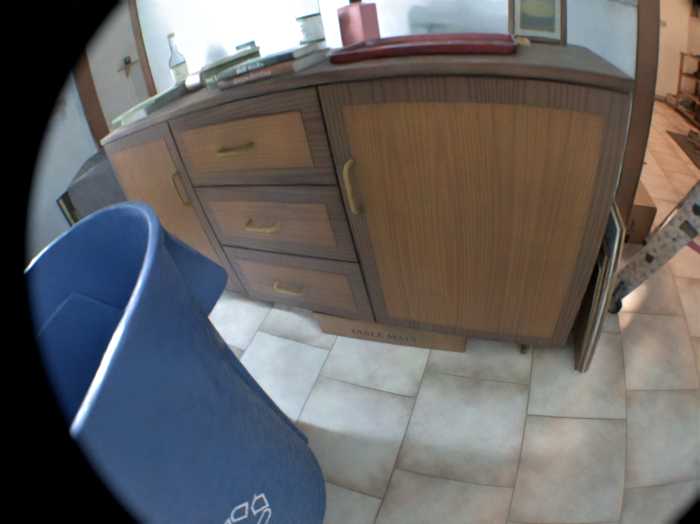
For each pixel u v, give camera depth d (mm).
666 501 526
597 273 686
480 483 730
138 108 788
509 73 453
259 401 588
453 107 523
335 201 731
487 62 452
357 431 888
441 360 1048
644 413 766
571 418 824
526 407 881
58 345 424
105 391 177
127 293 567
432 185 636
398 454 825
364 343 1130
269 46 945
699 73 2403
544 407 870
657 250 847
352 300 953
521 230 644
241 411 459
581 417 818
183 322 350
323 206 748
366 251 807
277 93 584
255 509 402
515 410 880
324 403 965
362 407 948
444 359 1050
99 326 533
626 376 879
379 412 931
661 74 2974
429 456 811
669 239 792
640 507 547
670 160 1927
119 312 563
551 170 543
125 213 446
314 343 1147
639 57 655
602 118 451
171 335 309
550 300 743
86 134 1532
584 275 669
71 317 464
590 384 892
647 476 612
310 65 617
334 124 604
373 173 654
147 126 721
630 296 1116
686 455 607
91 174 1134
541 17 631
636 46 642
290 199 764
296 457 628
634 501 569
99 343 538
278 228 842
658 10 533
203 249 1034
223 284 573
